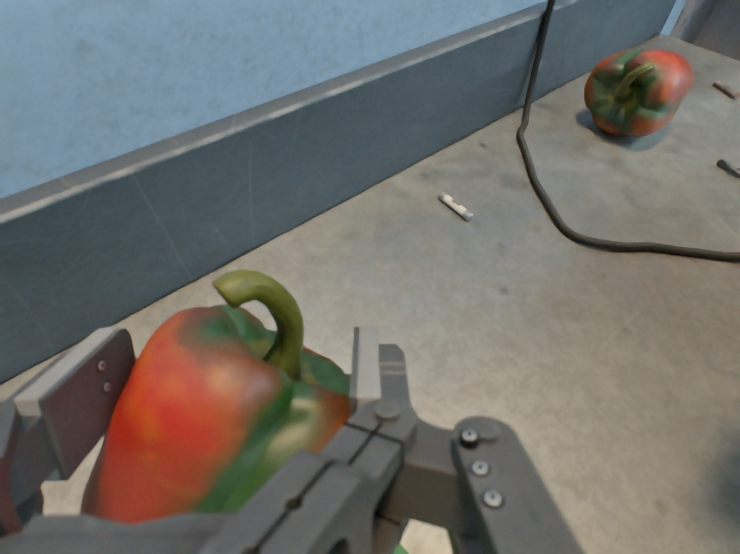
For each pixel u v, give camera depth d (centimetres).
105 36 20.2
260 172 28.2
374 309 29.1
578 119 45.8
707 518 22.0
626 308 30.2
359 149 33.3
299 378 14.9
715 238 35.2
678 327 29.4
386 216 34.8
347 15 28.2
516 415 24.9
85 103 21.2
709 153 43.0
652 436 24.5
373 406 9.6
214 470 11.4
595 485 22.7
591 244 33.4
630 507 22.1
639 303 30.5
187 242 27.5
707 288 31.7
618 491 22.6
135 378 12.1
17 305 22.6
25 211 20.4
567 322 29.2
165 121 24.2
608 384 26.4
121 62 21.2
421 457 8.9
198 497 11.4
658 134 44.7
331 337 27.5
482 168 39.5
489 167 39.7
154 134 24.2
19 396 10.1
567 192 38.0
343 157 32.6
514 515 7.1
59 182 21.6
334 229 33.6
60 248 22.4
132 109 22.7
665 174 40.4
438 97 36.2
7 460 8.5
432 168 39.1
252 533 6.2
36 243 21.5
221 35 23.6
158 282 27.7
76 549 6.7
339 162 32.7
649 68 36.8
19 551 6.6
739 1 69.5
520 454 8.3
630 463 23.5
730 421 25.3
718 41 73.6
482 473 7.8
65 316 24.7
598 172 40.0
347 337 27.6
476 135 42.9
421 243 33.1
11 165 20.6
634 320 29.6
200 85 24.4
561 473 23.0
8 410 9.5
